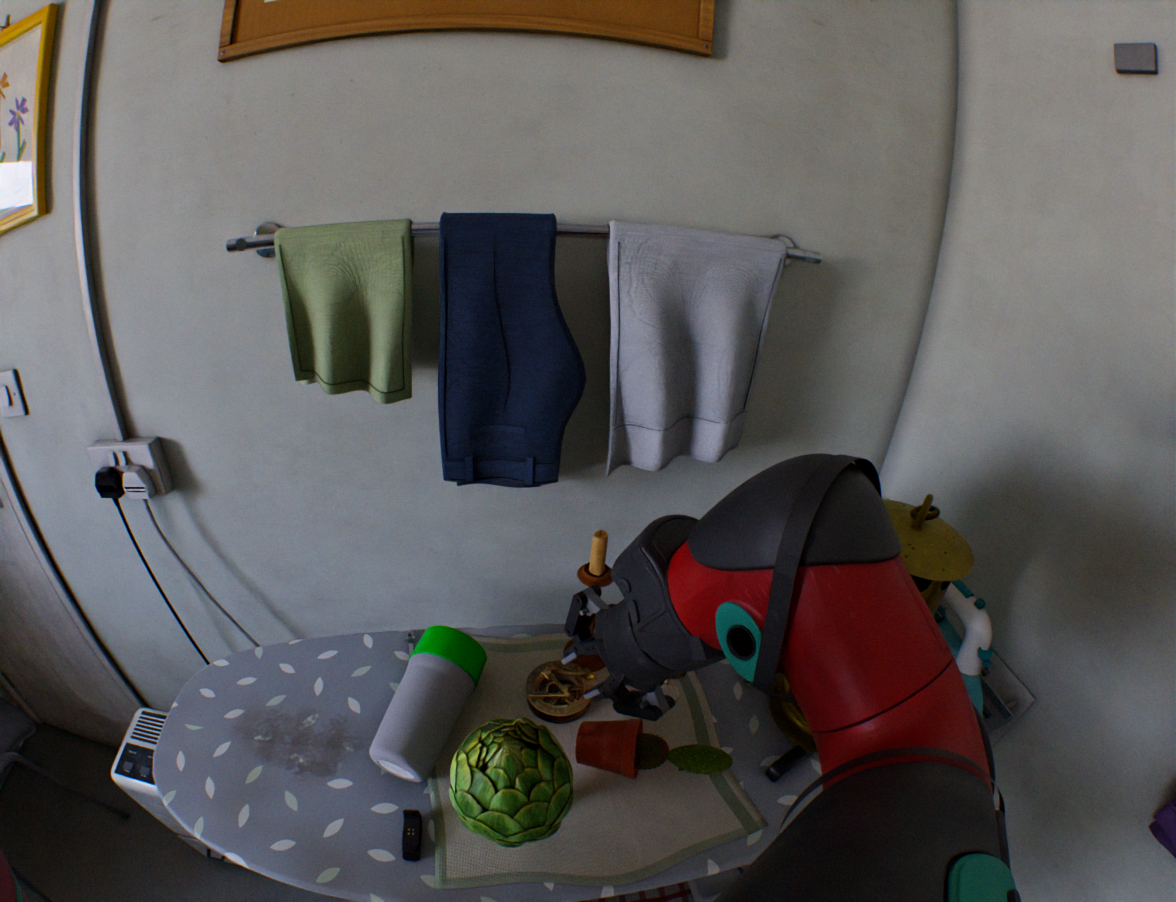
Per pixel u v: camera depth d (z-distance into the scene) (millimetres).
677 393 563
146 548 616
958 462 626
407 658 530
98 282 423
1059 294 423
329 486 633
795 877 74
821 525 203
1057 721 390
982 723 155
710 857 337
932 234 608
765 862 91
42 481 512
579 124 481
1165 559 280
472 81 437
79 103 287
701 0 411
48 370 445
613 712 487
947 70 479
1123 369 342
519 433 551
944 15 431
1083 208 355
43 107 264
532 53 432
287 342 532
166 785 302
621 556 335
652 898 849
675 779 414
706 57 458
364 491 647
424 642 468
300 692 457
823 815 105
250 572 674
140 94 329
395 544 696
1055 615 432
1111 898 184
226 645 740
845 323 656
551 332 503
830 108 503
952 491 638
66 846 506
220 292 482
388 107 432
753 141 516
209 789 319
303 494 631
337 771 381
